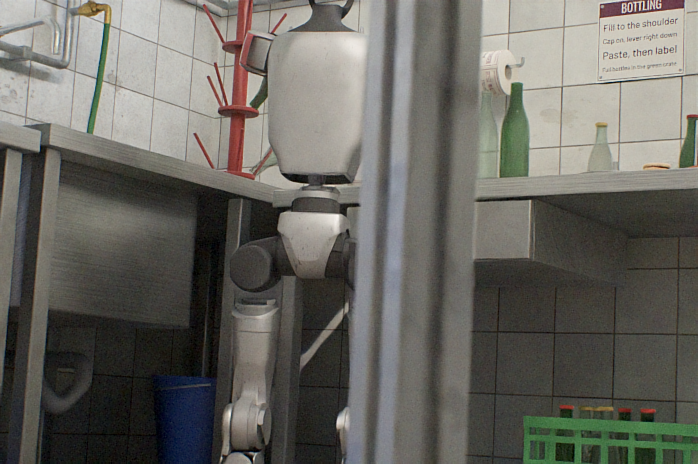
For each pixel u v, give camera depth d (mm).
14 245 2521
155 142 3641
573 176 2561
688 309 3034
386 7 638
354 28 3642
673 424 2535
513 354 3250
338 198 2844
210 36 3856
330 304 3554
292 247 2583
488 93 3281
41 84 3292
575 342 3169
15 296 2506
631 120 3174
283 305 2906
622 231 3014
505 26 3393
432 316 614
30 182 2537
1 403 3153
